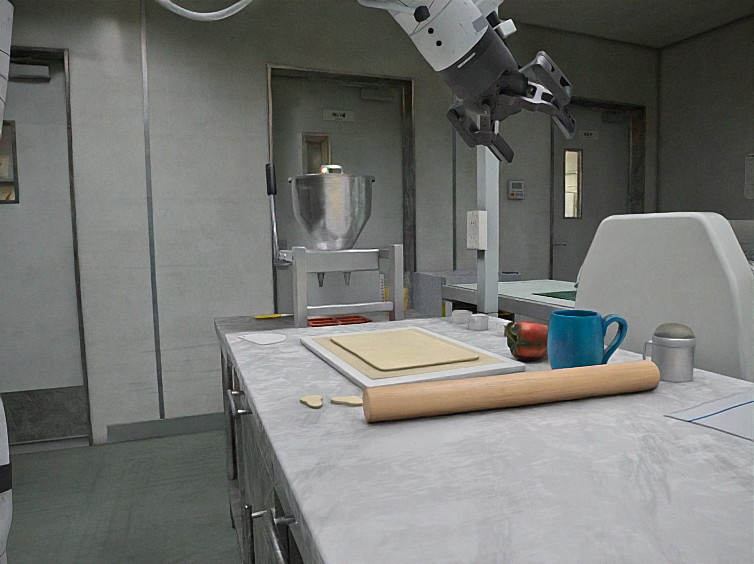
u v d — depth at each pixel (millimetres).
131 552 1727
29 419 2644
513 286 2007
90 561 1670
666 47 3734
